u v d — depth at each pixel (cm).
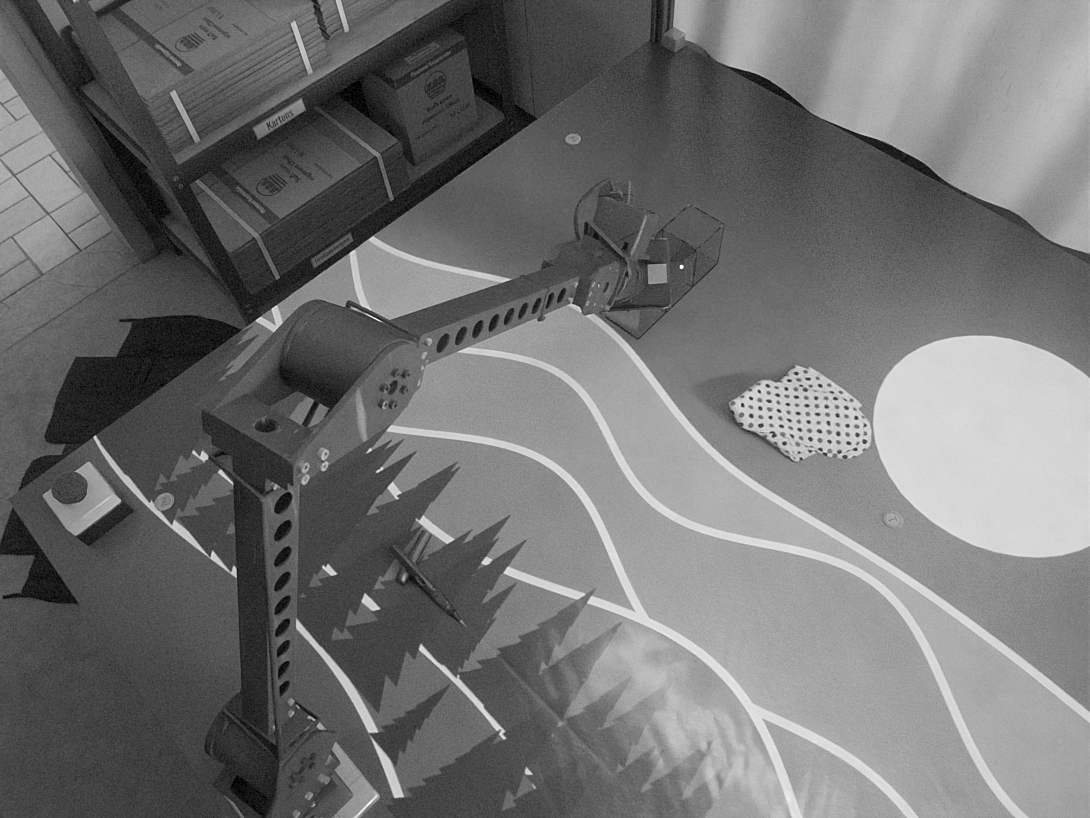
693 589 100.5
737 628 97.8
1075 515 102.1
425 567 104.1
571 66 223.0
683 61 150.8
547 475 109.6
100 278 243.6
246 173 221.8
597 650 97.5
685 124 142.3
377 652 99.0
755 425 108.9
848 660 95.0
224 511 109.9
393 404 61.6
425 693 96.2
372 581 103.6
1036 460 106.2
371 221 234.8
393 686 96.8
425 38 225.5
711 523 104.7
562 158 139.9
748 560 101.9
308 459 55.8
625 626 98.7
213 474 112.9
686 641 97.4
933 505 104.0
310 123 230.6
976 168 126.3
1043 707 91.0
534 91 243.3
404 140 236.0
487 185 137.7
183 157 184.7
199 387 120.4
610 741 92.2
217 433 57.5
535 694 95.4
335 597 102.8
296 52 191.0
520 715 94.3
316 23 190.6
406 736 93.9
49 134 212.7
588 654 97.3
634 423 112.8
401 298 126.5
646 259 108.8
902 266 123.7
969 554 100.5
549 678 96.2
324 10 197.5
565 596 101.1
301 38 190.2
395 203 237.2
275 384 61.8
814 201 131.4
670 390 115.1
